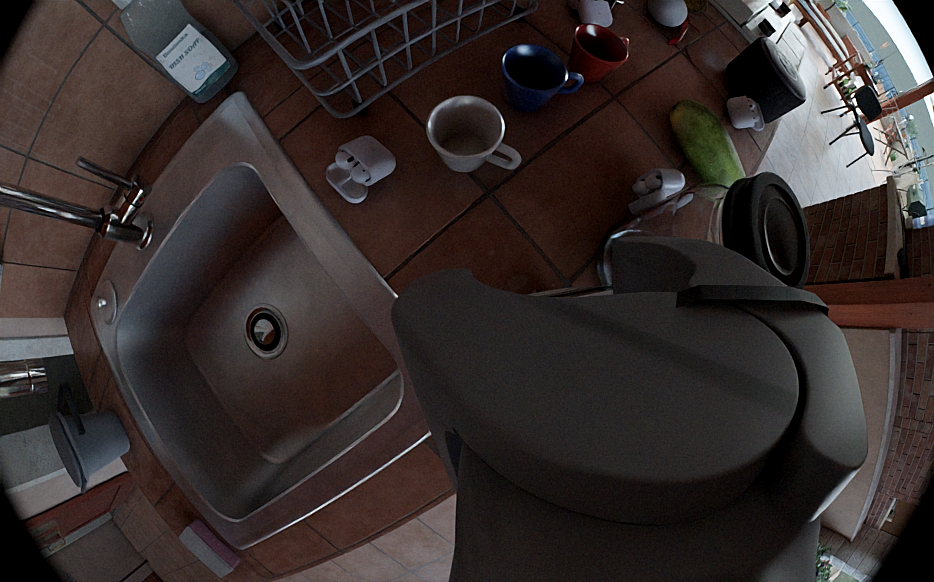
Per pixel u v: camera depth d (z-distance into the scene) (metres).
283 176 0.278
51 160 0.119
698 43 0.320
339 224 0.280
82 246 0.248
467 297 0.071
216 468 0.306
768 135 0.313
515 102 0.275
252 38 0.294
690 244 0.076
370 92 0.291
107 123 0.187
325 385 0.422
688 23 0.315
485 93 0.295
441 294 0.077
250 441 0.406
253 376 0.418
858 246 0.634
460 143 0.284
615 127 0.298
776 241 0.107
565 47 0.304
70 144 0.142
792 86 0.209
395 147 0.287
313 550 0.251
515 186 0.288
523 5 0.308
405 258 0.280
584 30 0.258
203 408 0.365
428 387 0.053
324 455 0.293
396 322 0.068
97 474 0.543
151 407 0.269
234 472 0.330
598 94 0.300
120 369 0.251
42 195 0.088
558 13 0.309
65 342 0.266
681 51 0.317
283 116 0.286
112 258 0.260
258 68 0.290
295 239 0.436
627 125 0.299
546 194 0.289
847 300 0.603
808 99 1.417
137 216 0.242
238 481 0.323
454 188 0.286
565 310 0.056
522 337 0.050
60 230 0.185
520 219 0.286
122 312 0.259
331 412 0.420
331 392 0.422
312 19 0.298
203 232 0.321
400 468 0.266
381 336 0.272
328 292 0.432
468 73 0.296
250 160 0.279
